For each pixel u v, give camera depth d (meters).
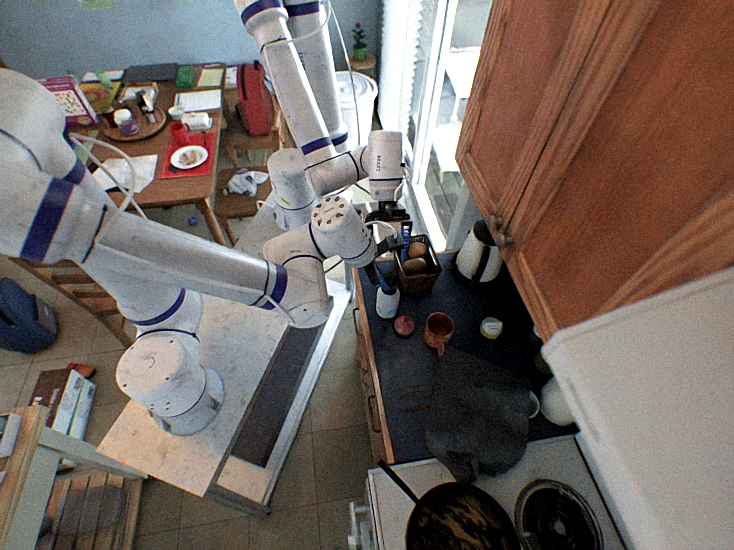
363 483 1.787
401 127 2.587
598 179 0.557
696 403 0.344
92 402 2.014
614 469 0.369
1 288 1.954
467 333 1.253
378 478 1.001
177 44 3.133
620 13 0.474
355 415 1.972
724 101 0.378
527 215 0.738
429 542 0.905
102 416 1.971
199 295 1.114
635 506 0.348
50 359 2.158
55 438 1.212
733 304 0.359
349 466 1.830
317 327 2.000
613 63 0.494
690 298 0.379
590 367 0.402
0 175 0.497
